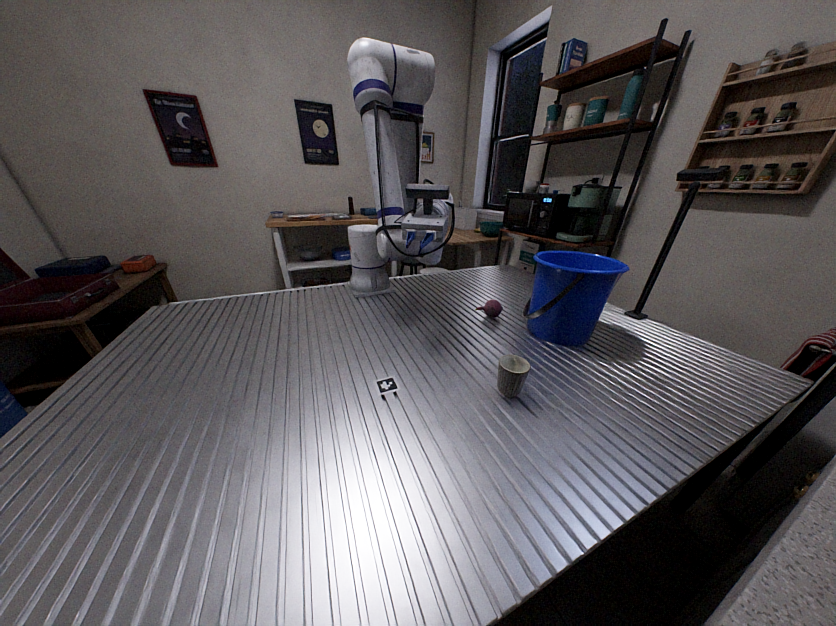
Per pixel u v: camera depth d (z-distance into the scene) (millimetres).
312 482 455
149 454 495
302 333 905
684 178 875
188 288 2460
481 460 499
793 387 706
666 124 1398
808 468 840
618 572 895
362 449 514
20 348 1616
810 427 821
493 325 1000
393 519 413
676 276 1476
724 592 600
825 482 271
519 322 1014
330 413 607
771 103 1088
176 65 1864
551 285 811
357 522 403
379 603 325
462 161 3039
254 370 722
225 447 511
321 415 587
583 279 750
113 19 1678
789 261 1122
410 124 941
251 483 451
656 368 769
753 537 841
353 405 615
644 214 1558
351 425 564
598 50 1619
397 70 836
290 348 824
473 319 1028
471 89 2704
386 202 859
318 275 2911
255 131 2186
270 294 1213
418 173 1023
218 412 588
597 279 744
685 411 621
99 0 1628
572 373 747
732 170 1216
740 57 1141
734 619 182
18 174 1781
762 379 734
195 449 506
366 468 479
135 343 828
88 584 335
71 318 1354
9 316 1261
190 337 866
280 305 1107
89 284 1511
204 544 374
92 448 506
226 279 2558
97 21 1657
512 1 2093
